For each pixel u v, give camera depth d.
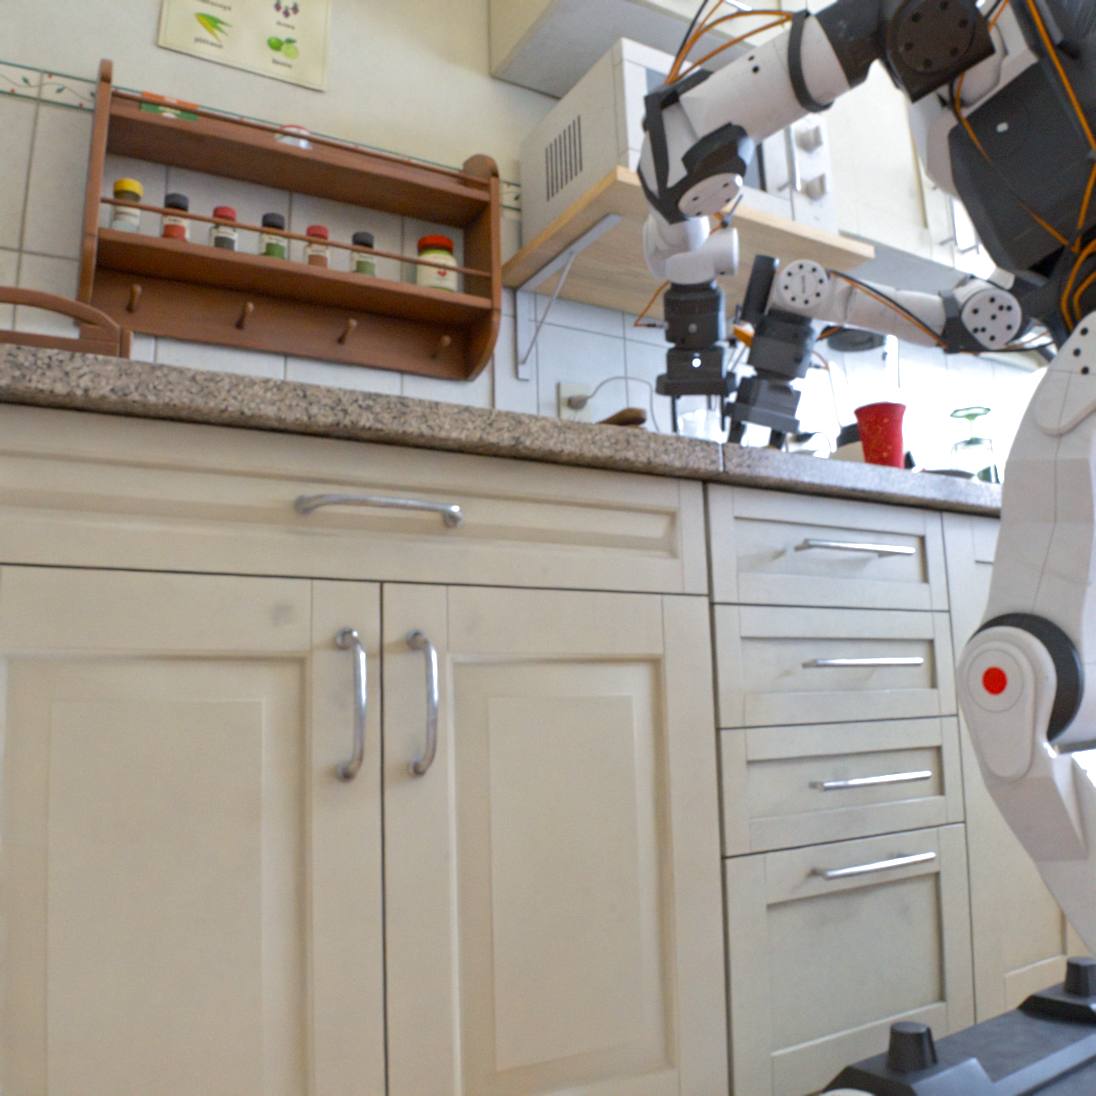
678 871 1.098
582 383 1.842
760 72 0.992
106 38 1.498
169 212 1.388
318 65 1.675
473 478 1.046
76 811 0.808
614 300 1.860
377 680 0.958
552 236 1.598
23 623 0.809
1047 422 0.958
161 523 0.885
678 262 1.333
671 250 1.271
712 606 1.186
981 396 2.470
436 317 1.660
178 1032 0.818
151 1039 0.806
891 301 1.253
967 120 1.011
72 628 0.828
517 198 1.843
